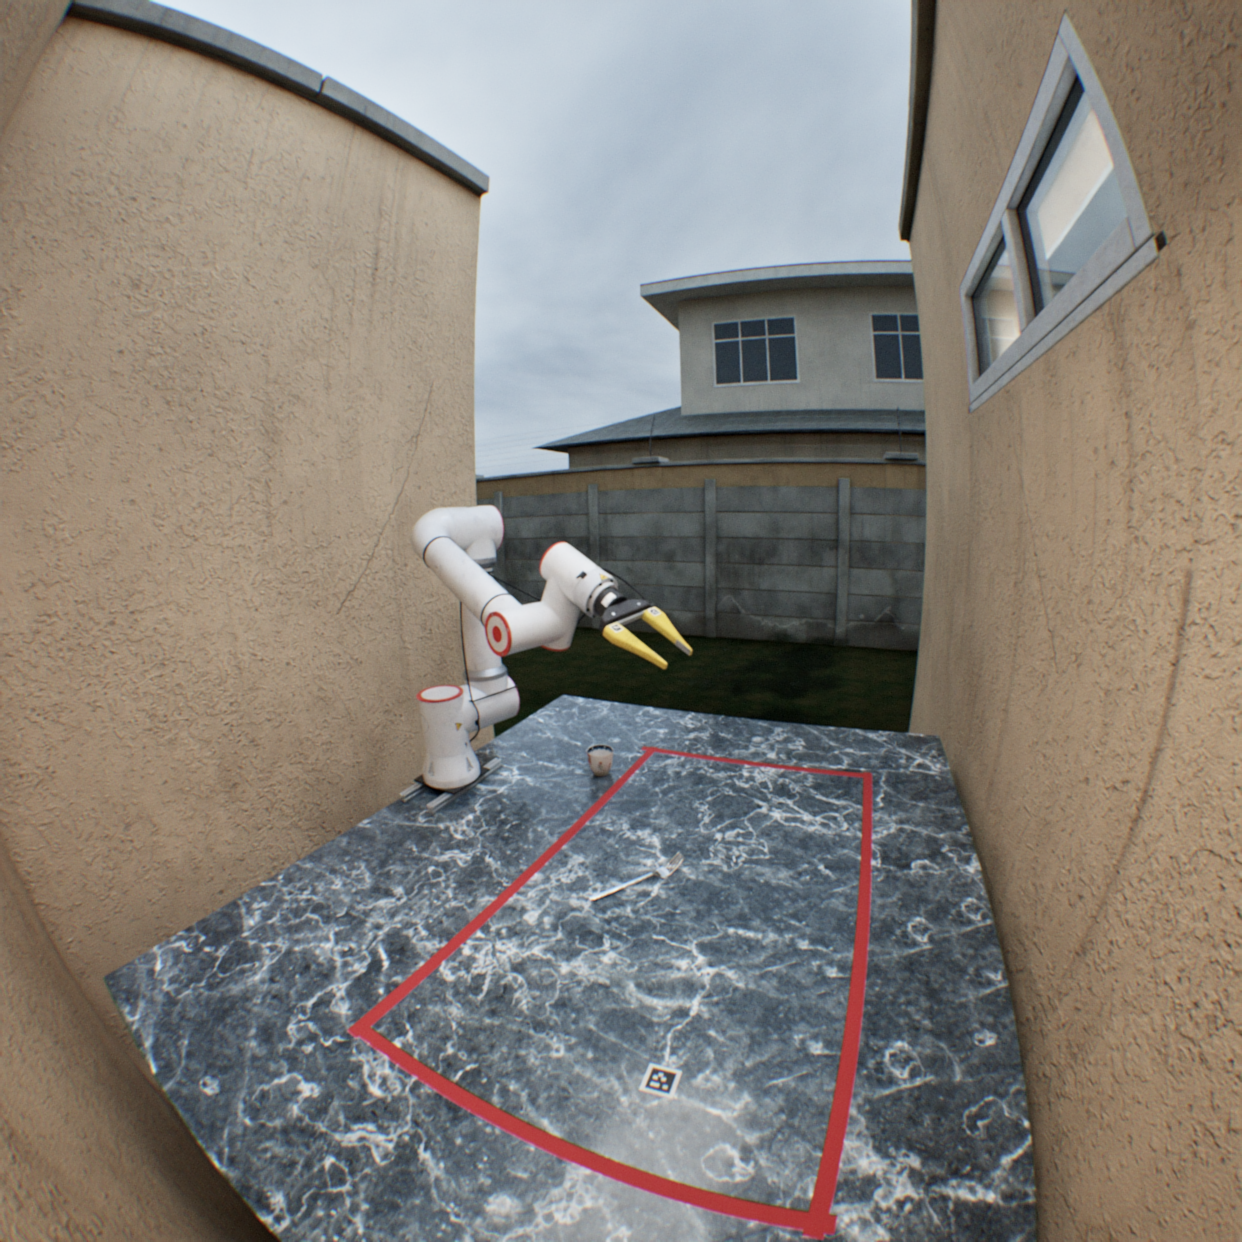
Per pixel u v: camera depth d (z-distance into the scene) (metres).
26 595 0.533
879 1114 0.382
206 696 0.971
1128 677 0.449
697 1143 0.385
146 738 0.809
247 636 1.085
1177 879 0.276
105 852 0.666
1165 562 0.373
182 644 0.909
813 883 0.831
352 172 1.113
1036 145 0.474
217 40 0.493
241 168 0.782
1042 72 0.343
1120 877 0.383
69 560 0.628
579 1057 0.509
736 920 0.759
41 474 0.540
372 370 1.384
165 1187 0.201
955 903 0.712
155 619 0.840
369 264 1.281
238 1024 0.443
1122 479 0.464
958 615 1.487
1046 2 0.229
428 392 1.624
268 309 1.005
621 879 0.879
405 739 1.635
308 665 1.271
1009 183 0.630
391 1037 0.501
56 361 0.517
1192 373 0.280
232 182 0.776
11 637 0.500
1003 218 0.717
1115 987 0.316
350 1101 0.389
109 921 0.632
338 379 1.272
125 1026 0.575
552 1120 0.415
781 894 0.813
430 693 1.169
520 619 0.894
